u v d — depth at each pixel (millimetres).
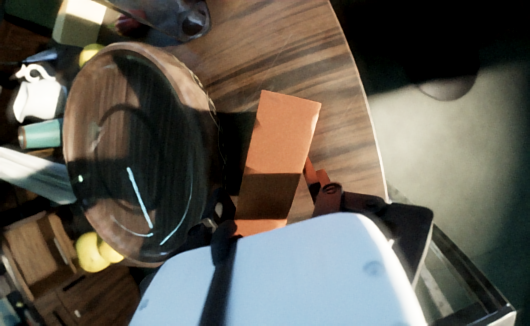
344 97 188
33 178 276
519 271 643
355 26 616
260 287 52
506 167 621
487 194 685
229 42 209
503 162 624
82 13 219
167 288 67
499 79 554
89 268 317
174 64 167
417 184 809
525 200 594
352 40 760
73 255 1425
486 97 603
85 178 274
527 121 528
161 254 239
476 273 229
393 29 688
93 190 275
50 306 817
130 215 256
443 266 830
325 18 173
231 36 206
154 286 71
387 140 816
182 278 69
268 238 74
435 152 751
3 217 1564
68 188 342
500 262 695
